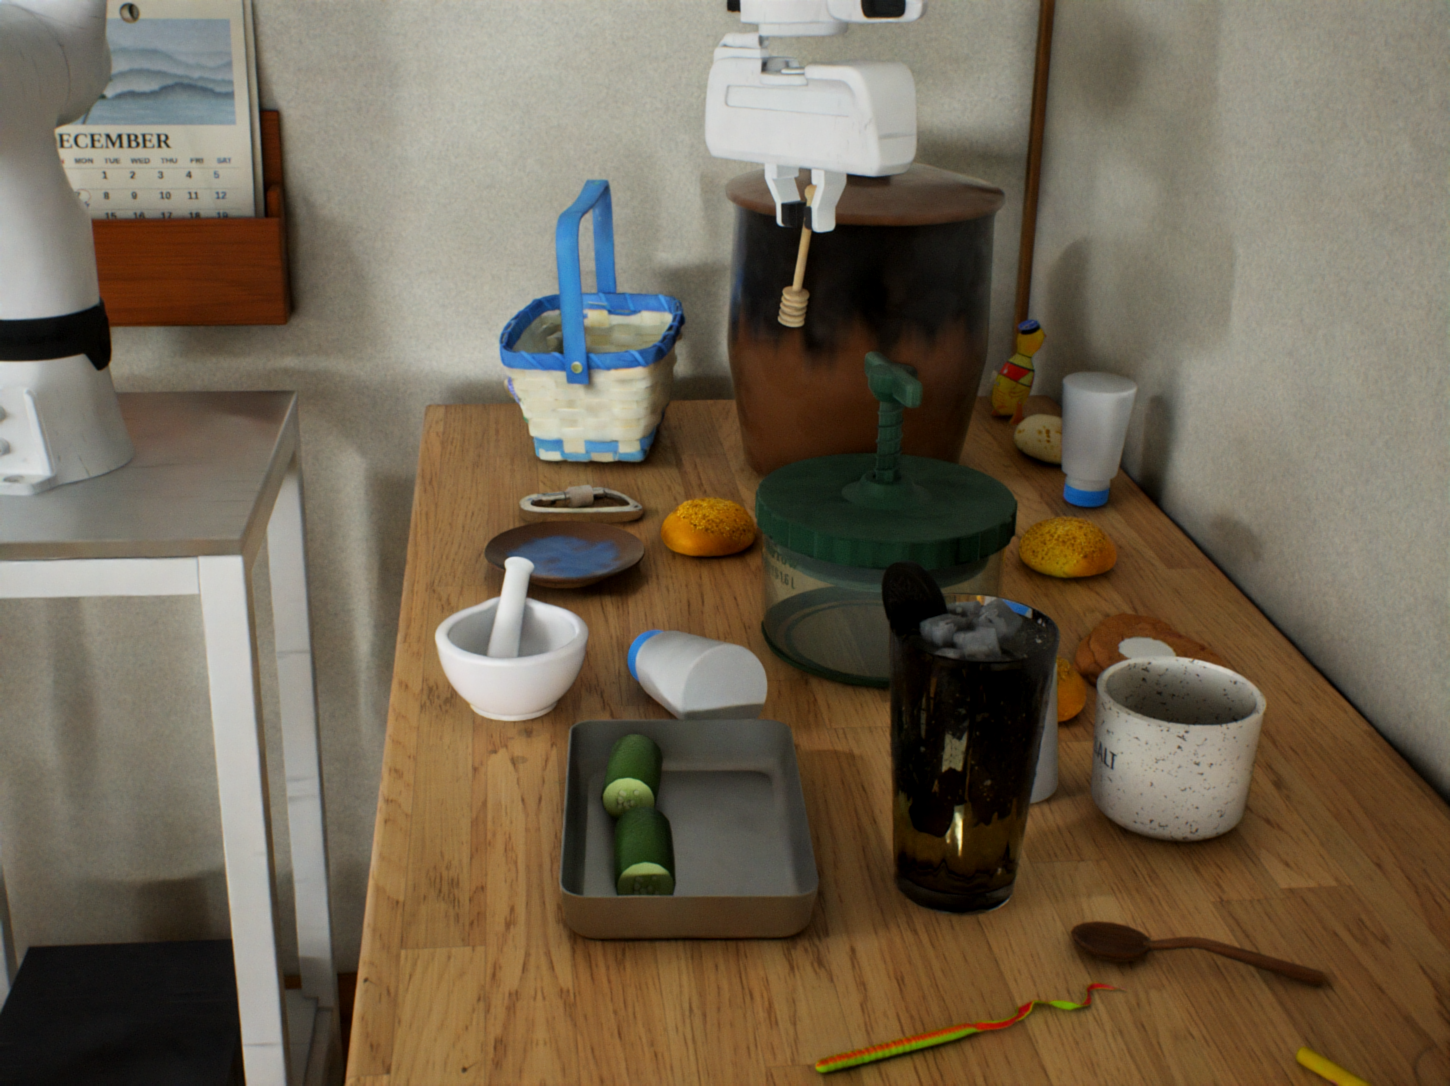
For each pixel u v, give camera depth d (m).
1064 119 1.823
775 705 1.198
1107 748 1.044
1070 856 1.027
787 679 1.235
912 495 1.241
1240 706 1.066
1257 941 0.951
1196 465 1.495
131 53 1.771
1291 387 1.311
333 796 2.108
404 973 0.912
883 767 1.121
